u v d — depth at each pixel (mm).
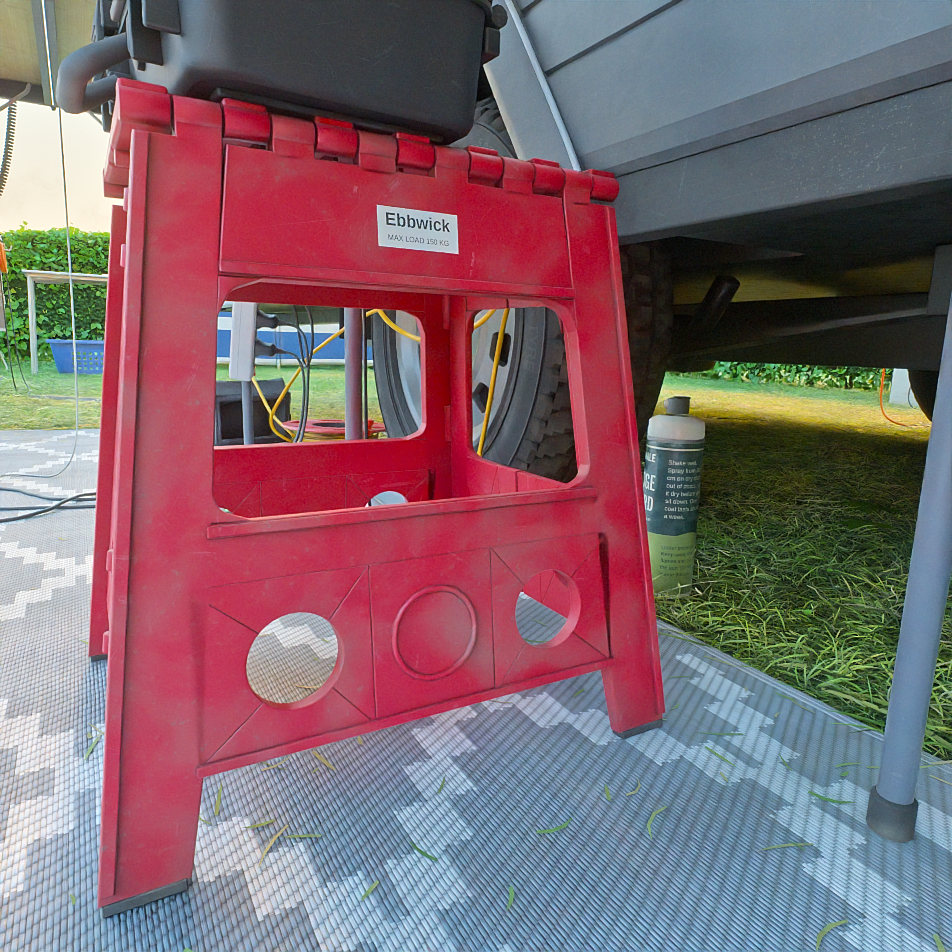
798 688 570
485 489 642
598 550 466
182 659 337
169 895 338
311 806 408
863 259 912
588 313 451
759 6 491
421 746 471
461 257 402
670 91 569
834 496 1348
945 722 530
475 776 441
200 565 339
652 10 580
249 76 325
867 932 328
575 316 446
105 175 470
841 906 343
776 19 481
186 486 334
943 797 431
